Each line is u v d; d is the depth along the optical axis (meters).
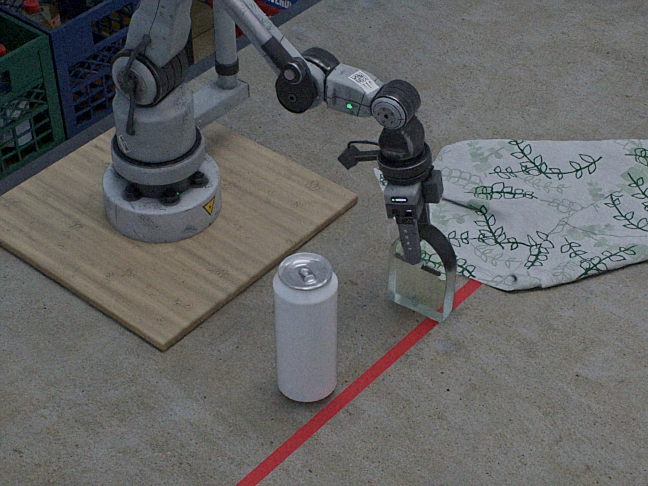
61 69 2.676
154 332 1.450
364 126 1.769
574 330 1.471
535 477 1.312
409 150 1.345
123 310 1.476
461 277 1.538
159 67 1.448
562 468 1.321
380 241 1.588
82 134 1.760
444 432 1.357
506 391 1.400
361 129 1.763
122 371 1.423
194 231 1.571
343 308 1.498
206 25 3.428
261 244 1.563
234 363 1.432
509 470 1.319
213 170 1.599
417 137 1.349
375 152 1.392
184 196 1.560
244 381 1.412
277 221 1.595
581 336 1.464
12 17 2.657
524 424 1.365
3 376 1.417
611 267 1.539
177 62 1.472
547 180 1.672
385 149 1.358
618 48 1.917
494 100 1.815
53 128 2.732
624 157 1.693
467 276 1.537
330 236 1.595
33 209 1.613
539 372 1.422
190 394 1.397
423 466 1.323
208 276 1.520
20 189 1.643
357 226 1.609
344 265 1.554
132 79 1.455
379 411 1.379
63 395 1.396
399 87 1.324
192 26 3.425
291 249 1.564
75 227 1.587
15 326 1.476
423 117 1.785
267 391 1.401
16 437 1.352
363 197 1.652
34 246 1.560
